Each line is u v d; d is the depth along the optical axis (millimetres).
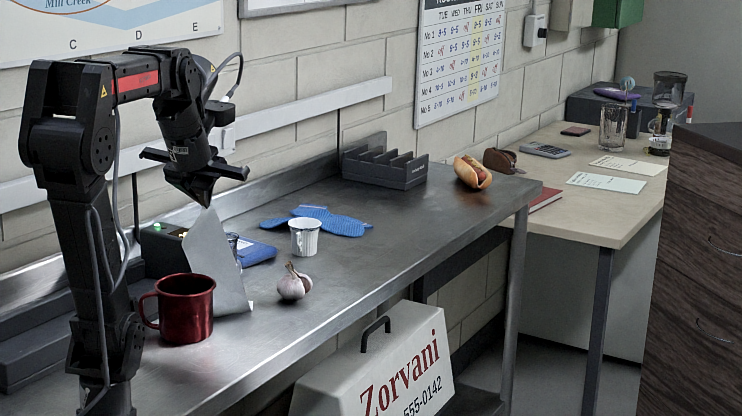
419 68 2585
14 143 1465
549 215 2573
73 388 1272
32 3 1434
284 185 2105
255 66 1963
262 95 2002
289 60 2065
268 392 2235
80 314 1152
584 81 3949
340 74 2260
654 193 2806
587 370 2563
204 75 1296
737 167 1970
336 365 2066
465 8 2771
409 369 2208
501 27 3032
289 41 2054
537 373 3311
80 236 1085
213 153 1380
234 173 1357
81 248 1094
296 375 2334
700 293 2114
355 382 1997
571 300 3413
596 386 2566
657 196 2778
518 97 3317
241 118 1925
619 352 3373
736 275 1993
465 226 1961
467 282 3210
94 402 1155
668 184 2206
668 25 4146
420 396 2254
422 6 2535
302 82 2125
